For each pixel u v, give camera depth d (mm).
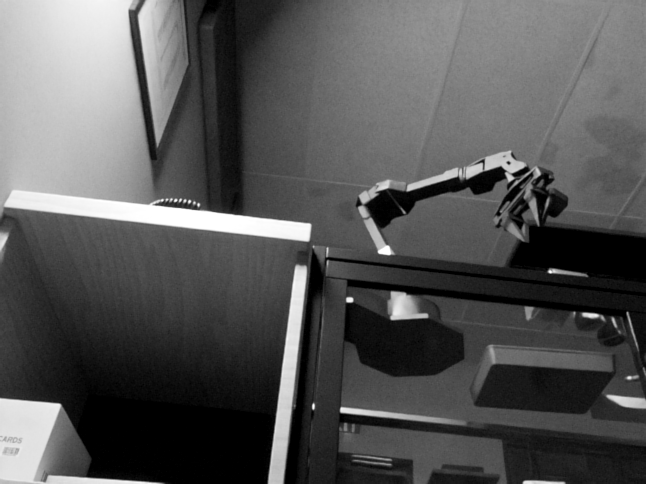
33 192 1017
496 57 2873
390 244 3903
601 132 3148
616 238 3671
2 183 913
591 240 3699
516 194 1253
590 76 2913
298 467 749
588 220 3623
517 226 1227
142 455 1277
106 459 1265
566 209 3567
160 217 929
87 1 1150
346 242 3918
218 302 1056
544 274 979
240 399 1319
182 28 1847
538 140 3214
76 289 1056
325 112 3175
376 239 1409
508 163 1306
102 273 1017
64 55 1077
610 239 3681
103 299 1073
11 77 905
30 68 959
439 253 3934
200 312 1082
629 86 2939
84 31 1152
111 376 1282
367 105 3125
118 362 1236
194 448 1296
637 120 3079
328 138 3301
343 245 3941
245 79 3059
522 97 3026
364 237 3870
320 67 2979
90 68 1201
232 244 938
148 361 1224
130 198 1559
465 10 2713
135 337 1160
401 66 2944
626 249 3736
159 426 1319
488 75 2947
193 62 2106
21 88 938
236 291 1028
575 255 3809
